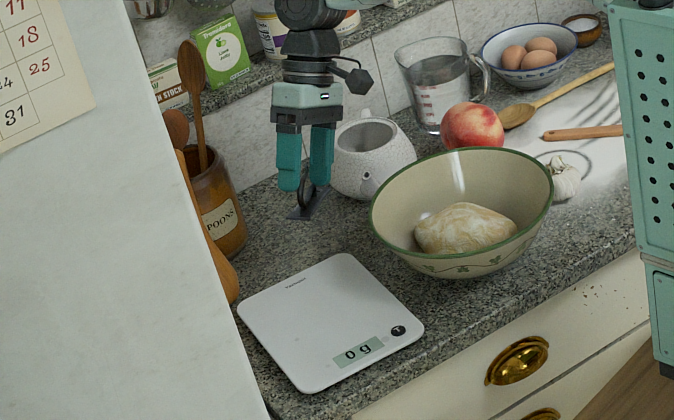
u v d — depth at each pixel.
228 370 1.378
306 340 1.530
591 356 1.696
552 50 1.925
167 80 1.764
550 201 1.524
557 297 1.607
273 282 1.673
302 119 1.546
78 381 1.286
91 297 1.254
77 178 1.193
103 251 1.240
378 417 1.533
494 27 1.989
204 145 1.702
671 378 1.446
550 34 1.964
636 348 1.733
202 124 1.691
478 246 1.550
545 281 1.546
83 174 1.195
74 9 1.123
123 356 1.302
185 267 1.296
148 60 1.793
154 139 1.218
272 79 1.815
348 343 1.507
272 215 1.806
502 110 1.871
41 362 1.255
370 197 1.755
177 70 1.764
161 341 1.318
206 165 1.714
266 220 1.798
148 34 1.777
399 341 1.489
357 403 1.468
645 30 1.178
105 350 1.288
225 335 1.357
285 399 1.478
